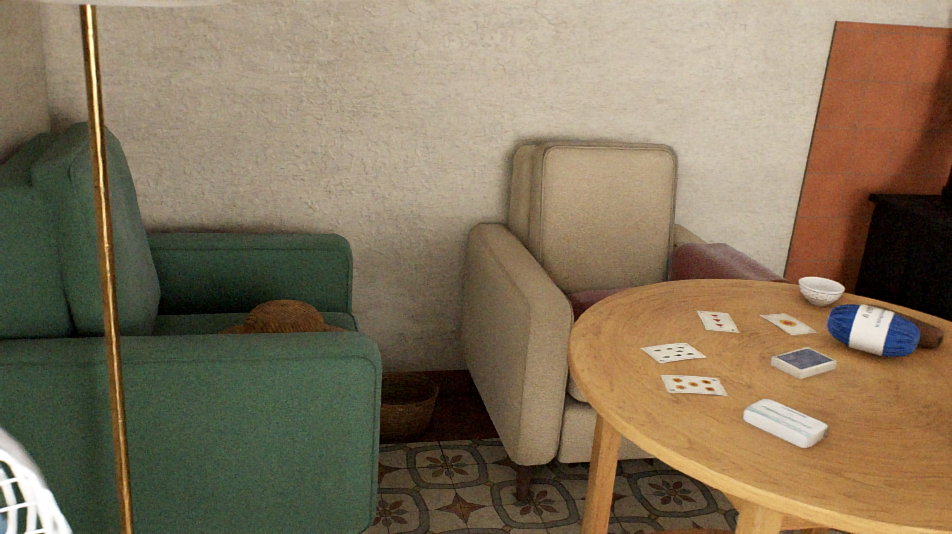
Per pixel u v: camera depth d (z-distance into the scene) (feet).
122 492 4.916
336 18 7.953
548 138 8.795
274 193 8.385
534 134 8.748
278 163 8.294
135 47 7.671
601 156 8.182
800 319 5.685
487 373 8.043
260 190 8.346
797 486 3.824
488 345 8.000
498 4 8.226
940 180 9.952
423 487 7.837
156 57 7.737
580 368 4.767
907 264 8.964
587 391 4.564
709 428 4.249
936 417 4.532
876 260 9.421
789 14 8.896
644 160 8.270
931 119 9.646
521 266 7.639
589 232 8.238
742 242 9.713
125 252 6.090
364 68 8.162
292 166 8.333
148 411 5.623
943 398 4.747
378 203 8.645
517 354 7.101
